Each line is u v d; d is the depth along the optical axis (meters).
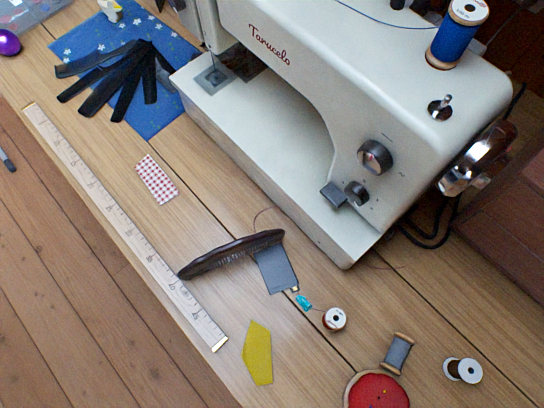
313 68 0.318
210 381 1.130
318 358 0.462
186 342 1.174
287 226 0.528
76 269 1.269
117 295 1.233
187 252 0.516
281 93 0.516
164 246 0.520
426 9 0.590
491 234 0.458
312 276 0.501
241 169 0.563
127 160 0.573
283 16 0.311
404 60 0.289
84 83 0.632
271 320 0.480
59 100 0.616
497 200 0.413
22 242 1.309
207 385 1.126
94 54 0.650
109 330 1.191
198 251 0.517
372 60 0.290
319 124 0.496
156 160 0.572
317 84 0.330
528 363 0.455
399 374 0.433
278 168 0.472
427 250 0.511
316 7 0.313
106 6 0.662
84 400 1.116
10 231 1.326
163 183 0.555
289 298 0.492
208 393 1.118
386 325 0.475
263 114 0.504
